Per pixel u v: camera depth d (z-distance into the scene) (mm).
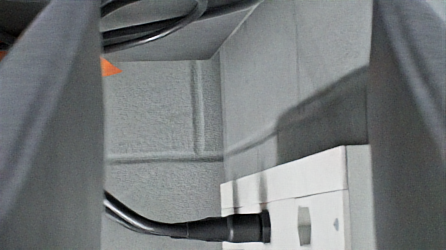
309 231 654
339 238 557
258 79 1080
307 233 653
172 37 1124
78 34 87
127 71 1317
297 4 896
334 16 778
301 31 884
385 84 88
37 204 71
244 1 949
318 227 602
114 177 1305
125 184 1306
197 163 1318
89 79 89
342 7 756
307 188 626
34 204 70
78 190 84
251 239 743
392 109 84
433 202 72
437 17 87
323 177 587
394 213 85
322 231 593
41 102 76
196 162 1318
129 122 1312
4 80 78
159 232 745
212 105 1325
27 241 68
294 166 658
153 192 1309
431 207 73
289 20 928
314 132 850
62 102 78
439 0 565
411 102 77
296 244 660
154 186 1310
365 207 550
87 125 88
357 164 551
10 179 68
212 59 1330
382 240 91
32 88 77
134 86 1317
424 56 81
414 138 77
